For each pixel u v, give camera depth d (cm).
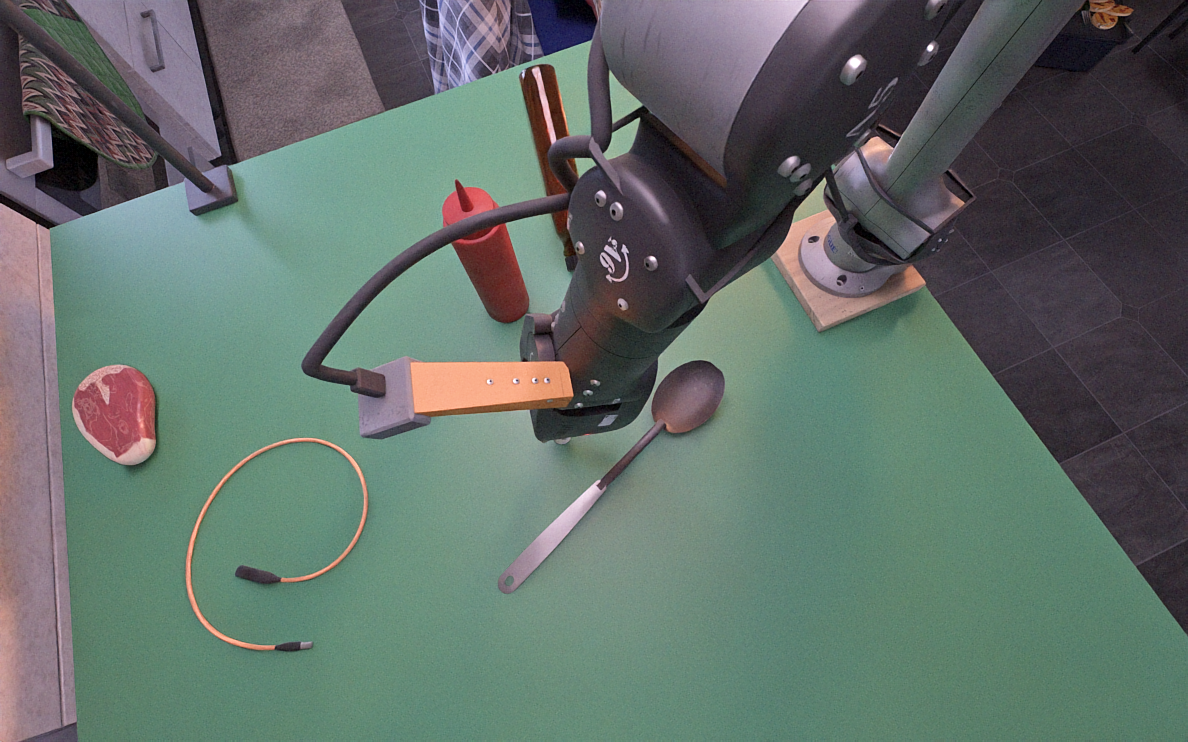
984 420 52.2
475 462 53.0
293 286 61.2
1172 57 166.0
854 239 49.2
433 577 49.4
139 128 55.4
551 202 20.8
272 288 61.3
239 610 49.2
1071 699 43.8
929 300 56.9
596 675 46.0
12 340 66.1
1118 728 43.0
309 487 52.9
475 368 26.6
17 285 70.0
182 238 64.3
